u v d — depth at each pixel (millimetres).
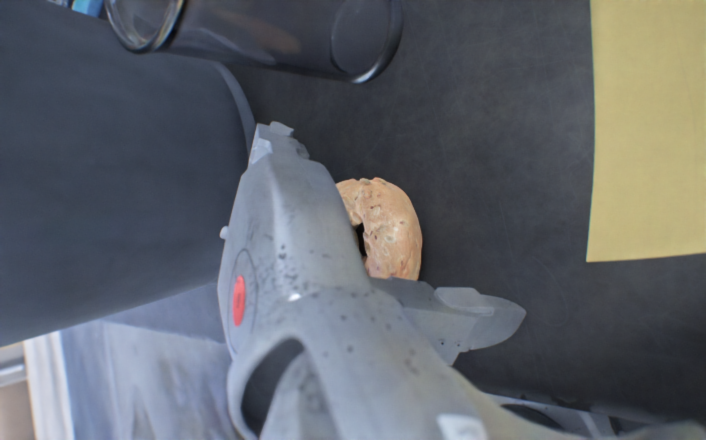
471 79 202
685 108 147
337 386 77
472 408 83
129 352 3396
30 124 206
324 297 100
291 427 70
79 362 4763
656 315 159
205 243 311
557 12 173
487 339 171
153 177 259
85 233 234
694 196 147
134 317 599
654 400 162
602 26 162
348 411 72
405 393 76
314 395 77
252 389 115
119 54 261
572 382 183
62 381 5627
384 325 94
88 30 257
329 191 144
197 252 310
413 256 216
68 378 5312
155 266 286
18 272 216
